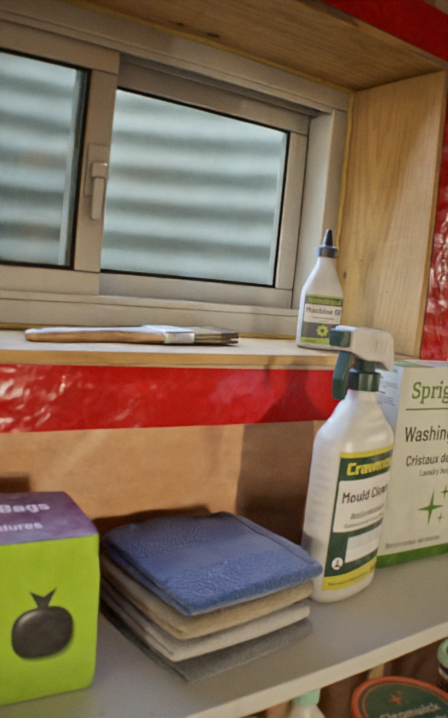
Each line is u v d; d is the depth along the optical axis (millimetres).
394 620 582
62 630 423
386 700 743
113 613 534
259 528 602
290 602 513
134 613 494
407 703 739
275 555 530
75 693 434
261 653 496
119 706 425
